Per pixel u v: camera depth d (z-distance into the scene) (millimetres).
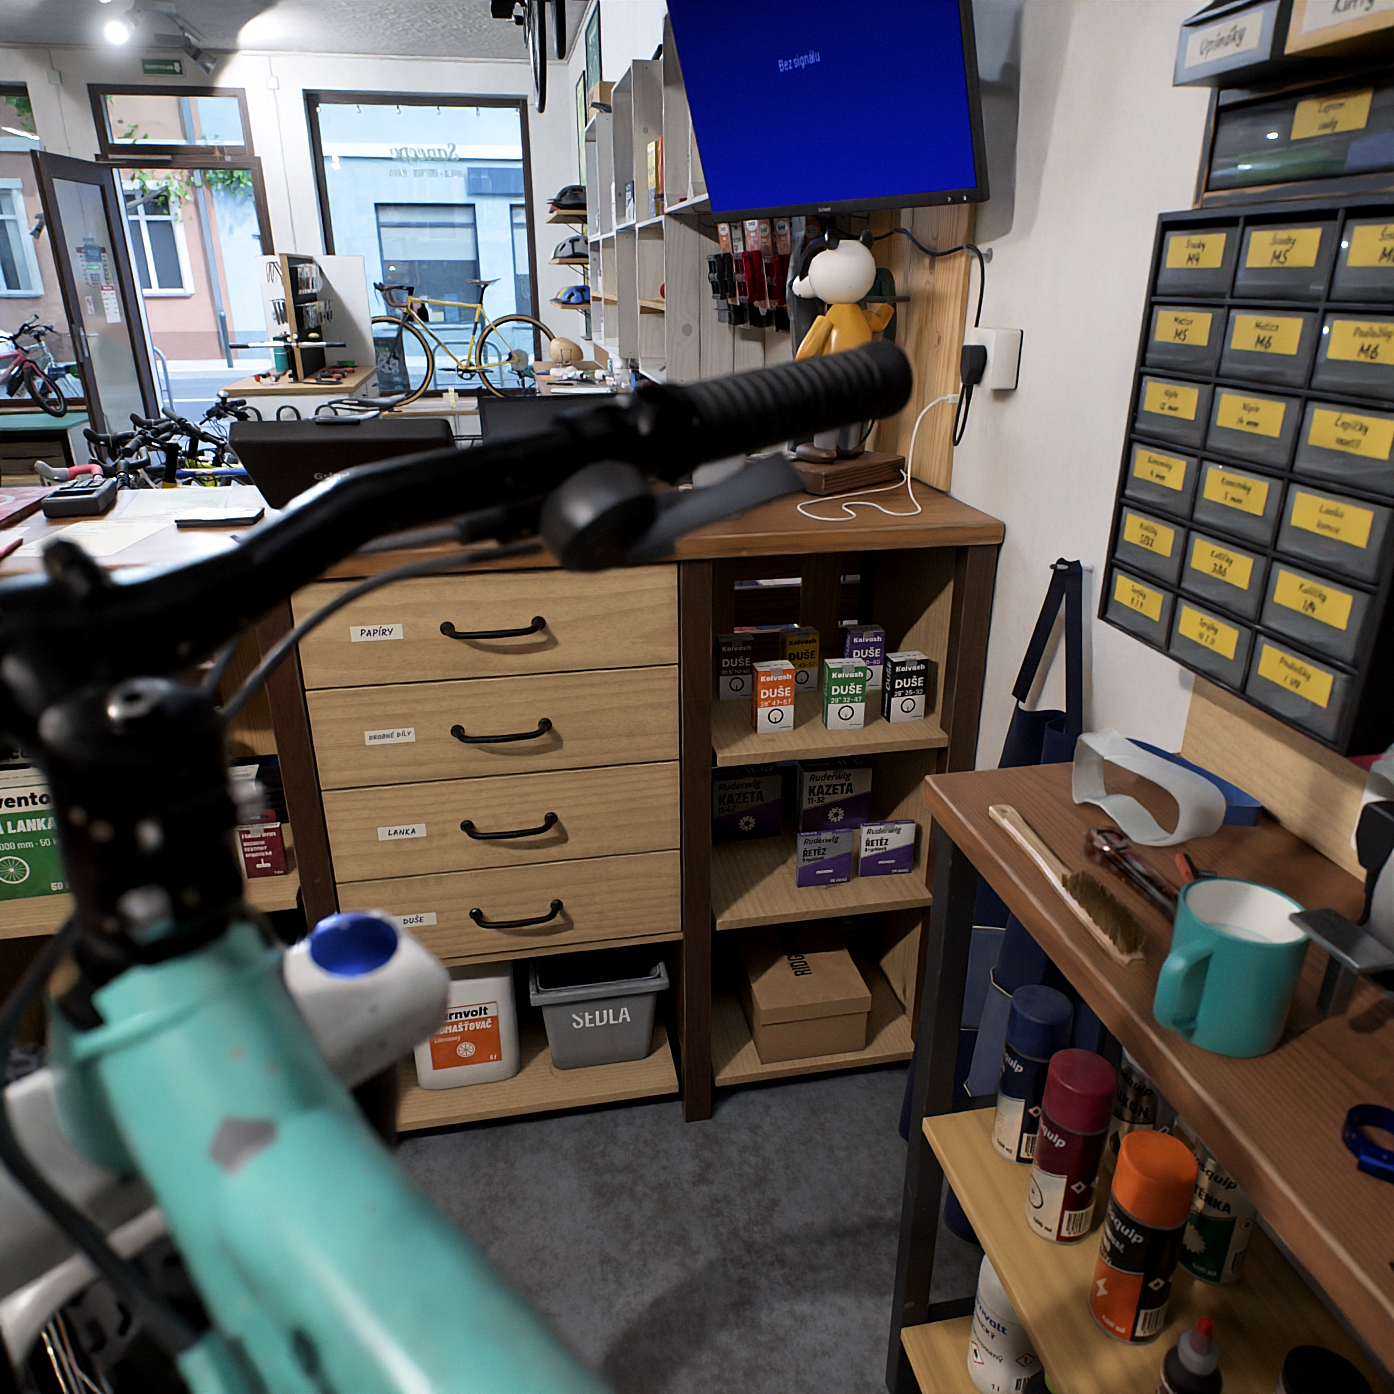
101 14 6539
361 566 1388
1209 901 737
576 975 2060
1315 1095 667
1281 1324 975
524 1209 1713
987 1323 1230
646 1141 1846
